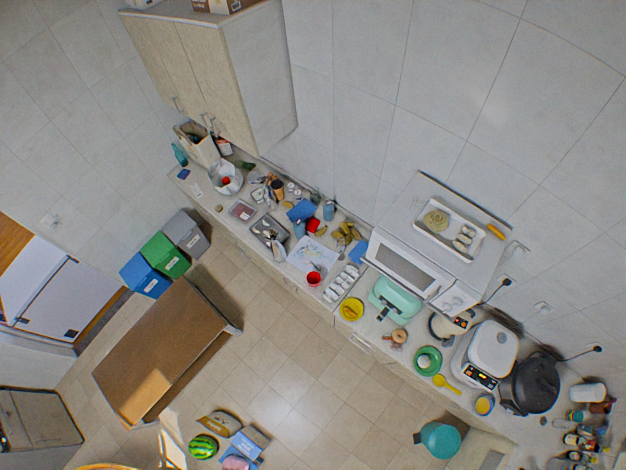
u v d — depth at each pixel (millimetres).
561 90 540
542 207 833
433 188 1072
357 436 1908
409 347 1470
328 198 1905
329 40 933
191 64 1080
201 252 2686
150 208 2223
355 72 981
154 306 2034
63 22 937
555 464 985
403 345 1478
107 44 1218
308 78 1167
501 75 635
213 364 2221
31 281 1725
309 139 1537
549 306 1116
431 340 1479
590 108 509
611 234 672
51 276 1787
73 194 1552
